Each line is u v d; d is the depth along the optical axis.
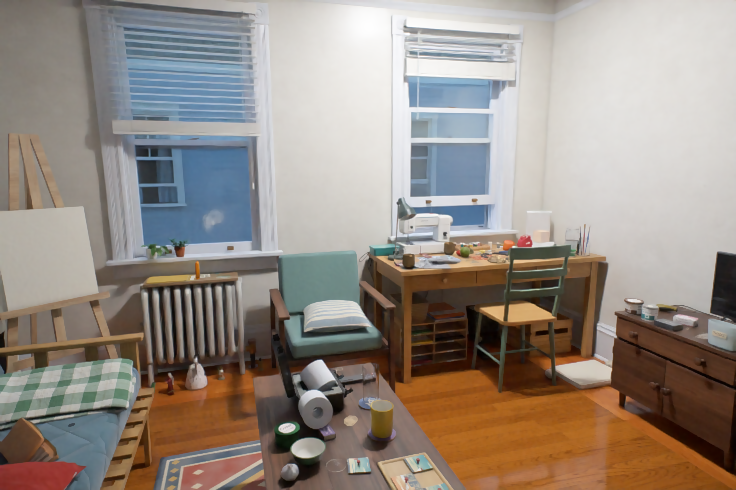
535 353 3.367
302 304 3.029
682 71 2.669
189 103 2.960
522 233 3.849
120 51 2.922
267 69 3.075
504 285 3.878
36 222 2.411
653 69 2.839
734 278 2.296
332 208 3.363
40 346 2.162
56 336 2.464
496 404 2.701
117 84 2.800
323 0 3.121
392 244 3.410
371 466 1.443
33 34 2.720
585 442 2.340
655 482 2.060
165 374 3.139
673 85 2.722
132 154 2.989
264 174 3.175
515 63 3.577
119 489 1.594
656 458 2.223
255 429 2.468
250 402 2.749
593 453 2.254
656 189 2.854
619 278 3.153
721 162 2.489
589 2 3.275
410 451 1.518
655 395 2.421
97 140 2.884
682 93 2.673
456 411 2.626
